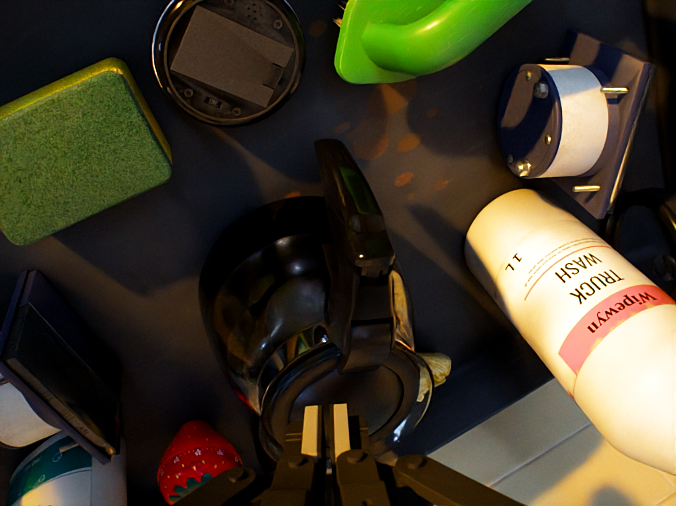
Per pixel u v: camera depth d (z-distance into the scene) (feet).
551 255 1.170
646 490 1.779
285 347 0.934
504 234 1.282
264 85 0.966
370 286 0.843
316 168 1.184
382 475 0.580
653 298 1.022
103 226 1.094
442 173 1.294
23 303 1.000
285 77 0.969
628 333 0.974
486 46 1.168
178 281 1.212
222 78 0.934
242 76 0.943
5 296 1.096
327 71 1.086
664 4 1.207
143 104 0.954
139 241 1.136
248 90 0.959
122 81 0.874
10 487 1.272
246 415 1.484
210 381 1.384
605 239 1.546
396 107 1.173
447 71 1.168
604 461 1.907
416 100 1.179
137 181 0.963
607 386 0.962
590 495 1.845
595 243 1.179
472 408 1.564
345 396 0.918
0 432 0.977
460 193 1.340
